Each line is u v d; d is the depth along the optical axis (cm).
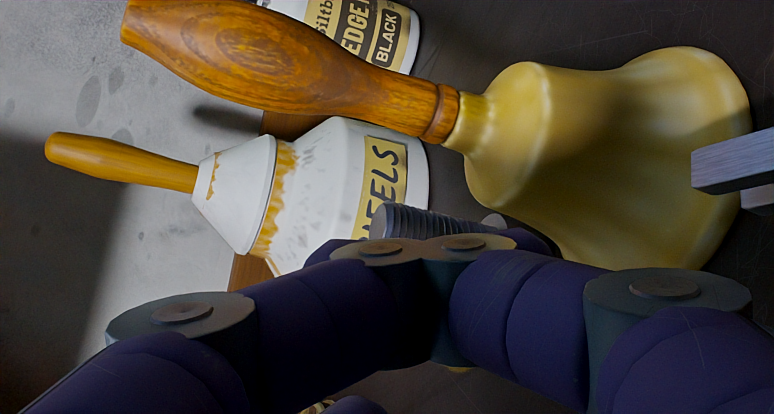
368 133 38.8
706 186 15.3
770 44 18.7
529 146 18.5
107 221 49.0
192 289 50.1
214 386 8.6
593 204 19.2
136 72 52.1
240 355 9.6
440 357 12.3
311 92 17.7
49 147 35.8
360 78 18.3
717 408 6.3
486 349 11.0
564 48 28.5
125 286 48.4
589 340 9.4
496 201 19.8
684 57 20.5
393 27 44.5
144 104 51.8
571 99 18.8
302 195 36.9
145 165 37.1
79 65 50.6
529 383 10.5
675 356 7.4
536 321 10.1
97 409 7.1
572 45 28.0
